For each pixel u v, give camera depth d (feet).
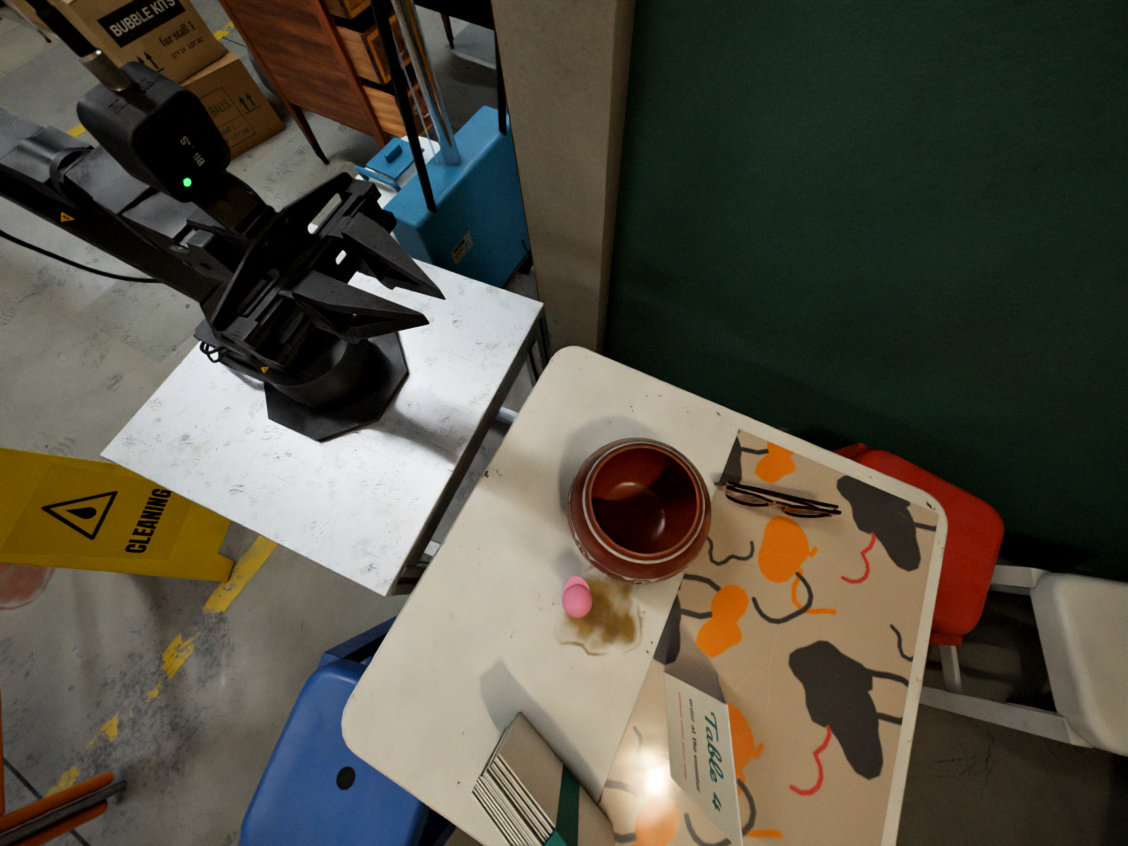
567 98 2.051
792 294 2.577
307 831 2.091
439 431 1.856
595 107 2.016
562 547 1.720
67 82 6.887
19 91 6.818
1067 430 2.408
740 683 1.526
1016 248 1.791
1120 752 2.158
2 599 3.923
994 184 1.649
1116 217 1.555
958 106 1.517
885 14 1.420
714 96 1.884
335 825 2.099
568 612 1.408
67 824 3.005
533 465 1.854
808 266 2.359
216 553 3.838
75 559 2.967
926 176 1.737
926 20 1.386
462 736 1.487
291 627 3.777
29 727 3.541
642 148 2.270
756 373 3.422
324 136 6.274
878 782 1.413
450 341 2.031
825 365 2.946
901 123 1.635
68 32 0.584
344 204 0.952
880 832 1.365
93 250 5.519
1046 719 2.369
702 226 2.493
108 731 3.514
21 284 5.328
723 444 1.871
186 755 3.440
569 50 1.857
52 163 0.964
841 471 1.814
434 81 2.806
